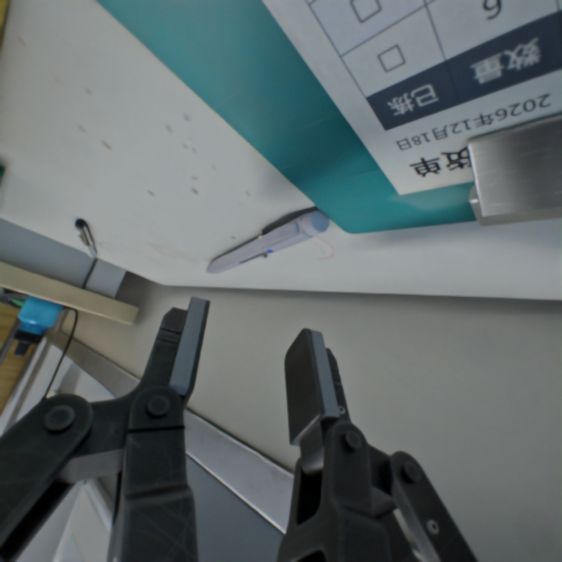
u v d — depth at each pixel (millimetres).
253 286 268
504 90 55
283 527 182
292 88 66
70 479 69
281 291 268
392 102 63
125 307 418
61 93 94
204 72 69
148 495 57
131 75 80
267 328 262
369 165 82
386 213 101
